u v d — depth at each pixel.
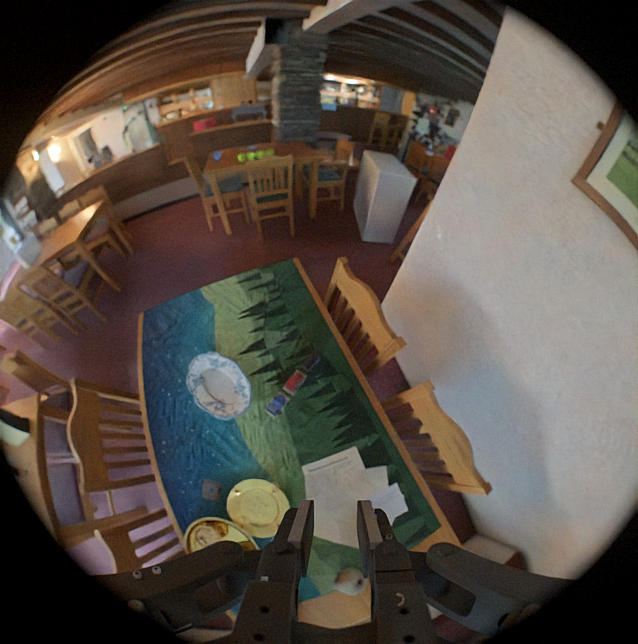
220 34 0.705
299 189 2.379
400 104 5.151
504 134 0.332
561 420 0.375
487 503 0.687
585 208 0.230
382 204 1.660
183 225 1.965
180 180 1.988
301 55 1.042
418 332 1.065
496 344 0.612
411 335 1.135
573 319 0.335
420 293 0.959
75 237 0.772
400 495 0.387
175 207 2.194
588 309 0.290
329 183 1.936
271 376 0.523
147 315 0.561
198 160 1.898
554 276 0.367
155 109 2.568
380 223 1.849
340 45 1.538
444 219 0.681
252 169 1.226
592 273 0.263
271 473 0.394
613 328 0.226
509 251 0.482
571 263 0.311
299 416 0.477
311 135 1.946
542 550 0.277
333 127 4.231
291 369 0.540
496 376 0.631
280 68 1.103
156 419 0.404
